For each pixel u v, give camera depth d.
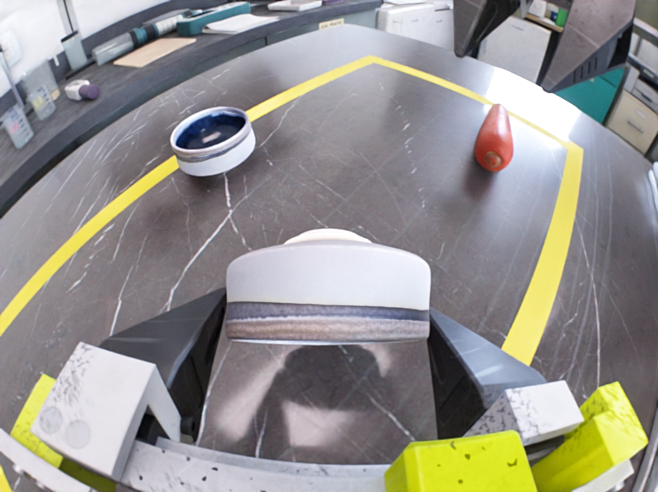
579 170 0.280
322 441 0.143
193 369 0.081
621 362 0.149
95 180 0.277
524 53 1.545
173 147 0.232
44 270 0.206
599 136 0.344
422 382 0.161
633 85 1.108
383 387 0.160
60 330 0.173
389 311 0.082
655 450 0.088
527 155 0.289
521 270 0.202
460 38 0.098
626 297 0.180
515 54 1.598
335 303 0.079
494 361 0.084
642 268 0.196
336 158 0.275
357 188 0.251
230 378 0.163
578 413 0.051
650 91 1.016
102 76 0.489
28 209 0.260
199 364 0.084
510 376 0.075
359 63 0.425
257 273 0.086
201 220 0.234
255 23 0.562
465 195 0.247
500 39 1.591
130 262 0.211
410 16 1.031
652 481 0.069
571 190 0.257
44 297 0.189
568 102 1.619
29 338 0.165
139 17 0.705
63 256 0.215
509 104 0.364
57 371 0.154
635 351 0.151
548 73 0.076
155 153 0.296
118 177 0.276
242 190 0.253
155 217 0.238
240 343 0.176
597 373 0.148
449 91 0.372
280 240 0.221
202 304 0.102
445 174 0.263
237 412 0.152
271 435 0.145
